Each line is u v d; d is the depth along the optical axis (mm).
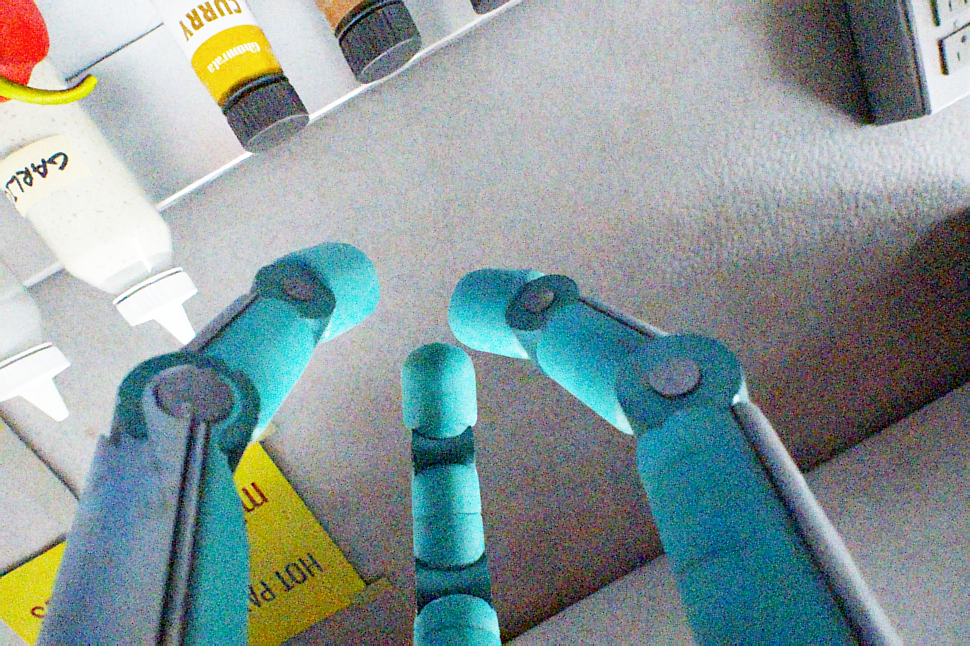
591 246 434
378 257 412
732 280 461
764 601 50
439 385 126
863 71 422
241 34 263
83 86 213
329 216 398
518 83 391
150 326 401
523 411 467
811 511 55
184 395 65
